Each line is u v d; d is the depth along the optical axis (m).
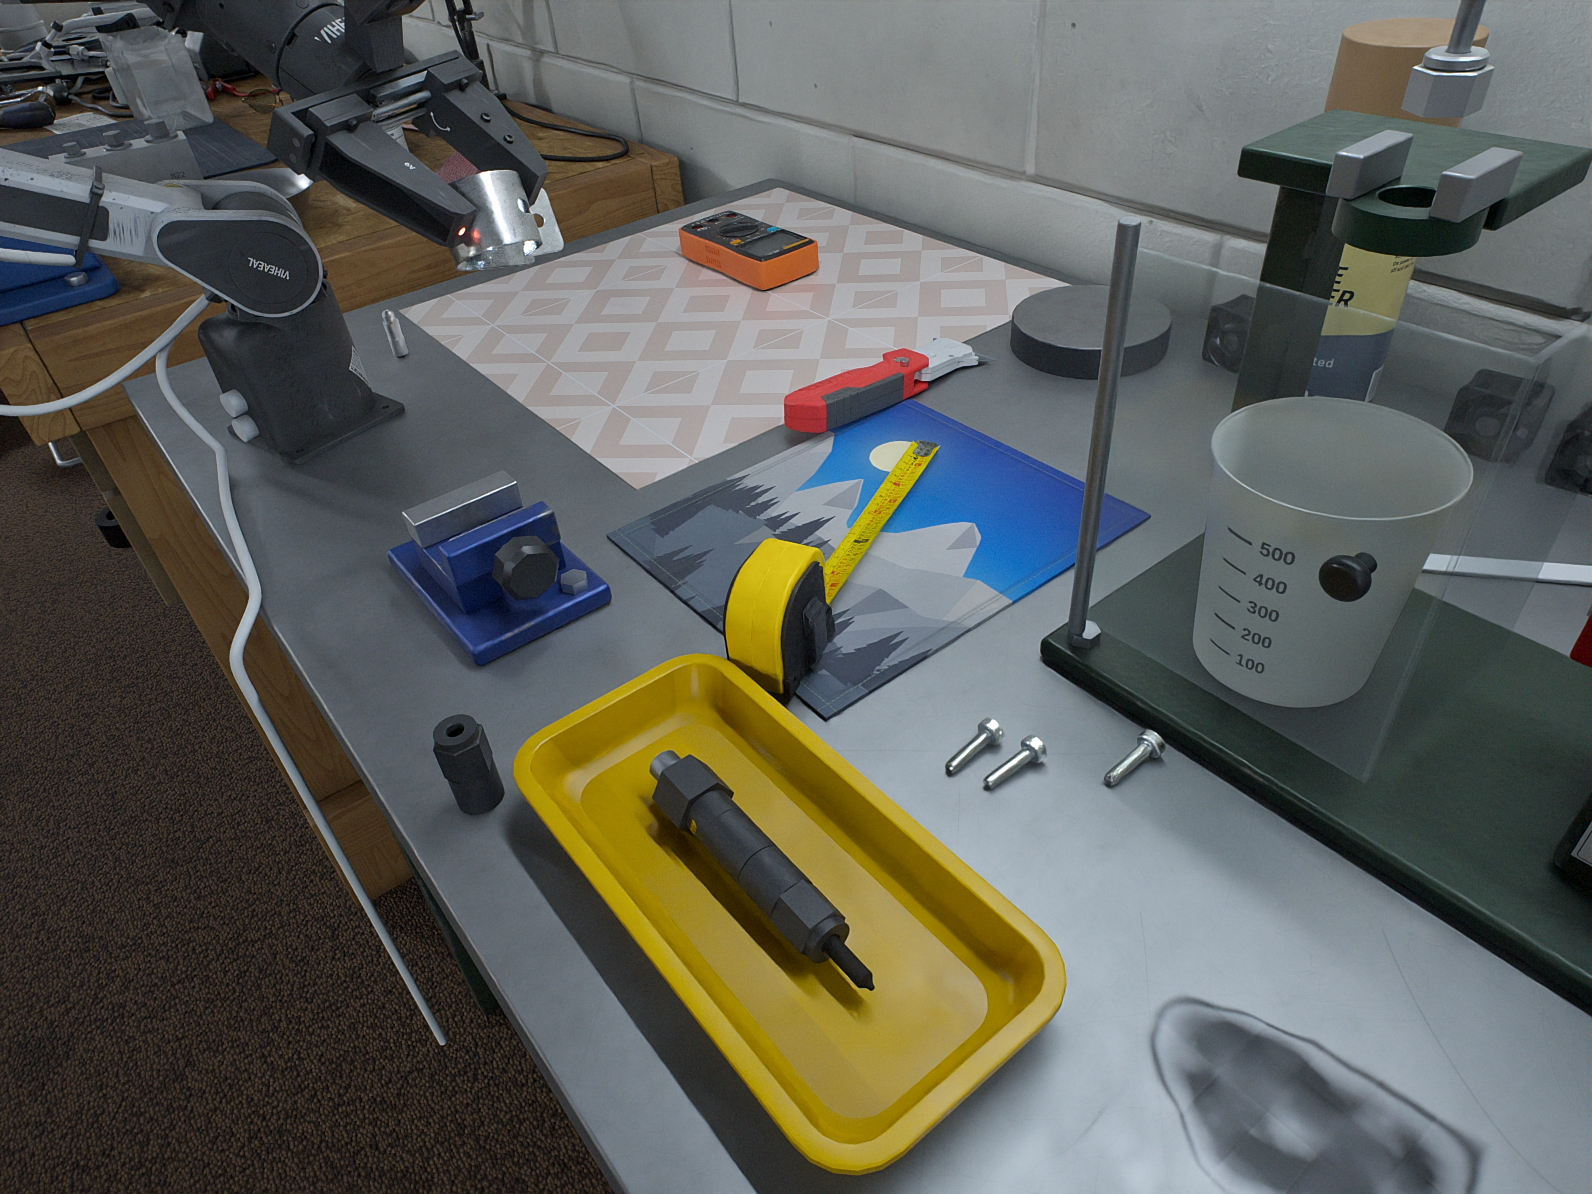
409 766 0.475
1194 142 0.722
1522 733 0.426
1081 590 0.464
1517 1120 0.323
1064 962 0.348
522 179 0.619
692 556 0.582
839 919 0.372
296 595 0.585
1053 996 0.338
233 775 1.736
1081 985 0.367
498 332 0.846
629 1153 0.334
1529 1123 0.322
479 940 0.400
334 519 0.645
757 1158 0.330
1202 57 0.692
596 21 1.261
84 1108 1.306
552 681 0.513
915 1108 0.314
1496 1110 0.325
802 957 0.381
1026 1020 0.332
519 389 0.763
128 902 1.548
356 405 0.732
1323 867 0.397
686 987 0.350
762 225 0.914
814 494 0.622
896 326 0.798
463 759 0.429
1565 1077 0.331
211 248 0.625
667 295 0.880
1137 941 0.379
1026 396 0.700
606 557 0.591
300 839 1.617
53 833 1.666
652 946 0.364
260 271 0.643
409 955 1.440
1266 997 0.359
